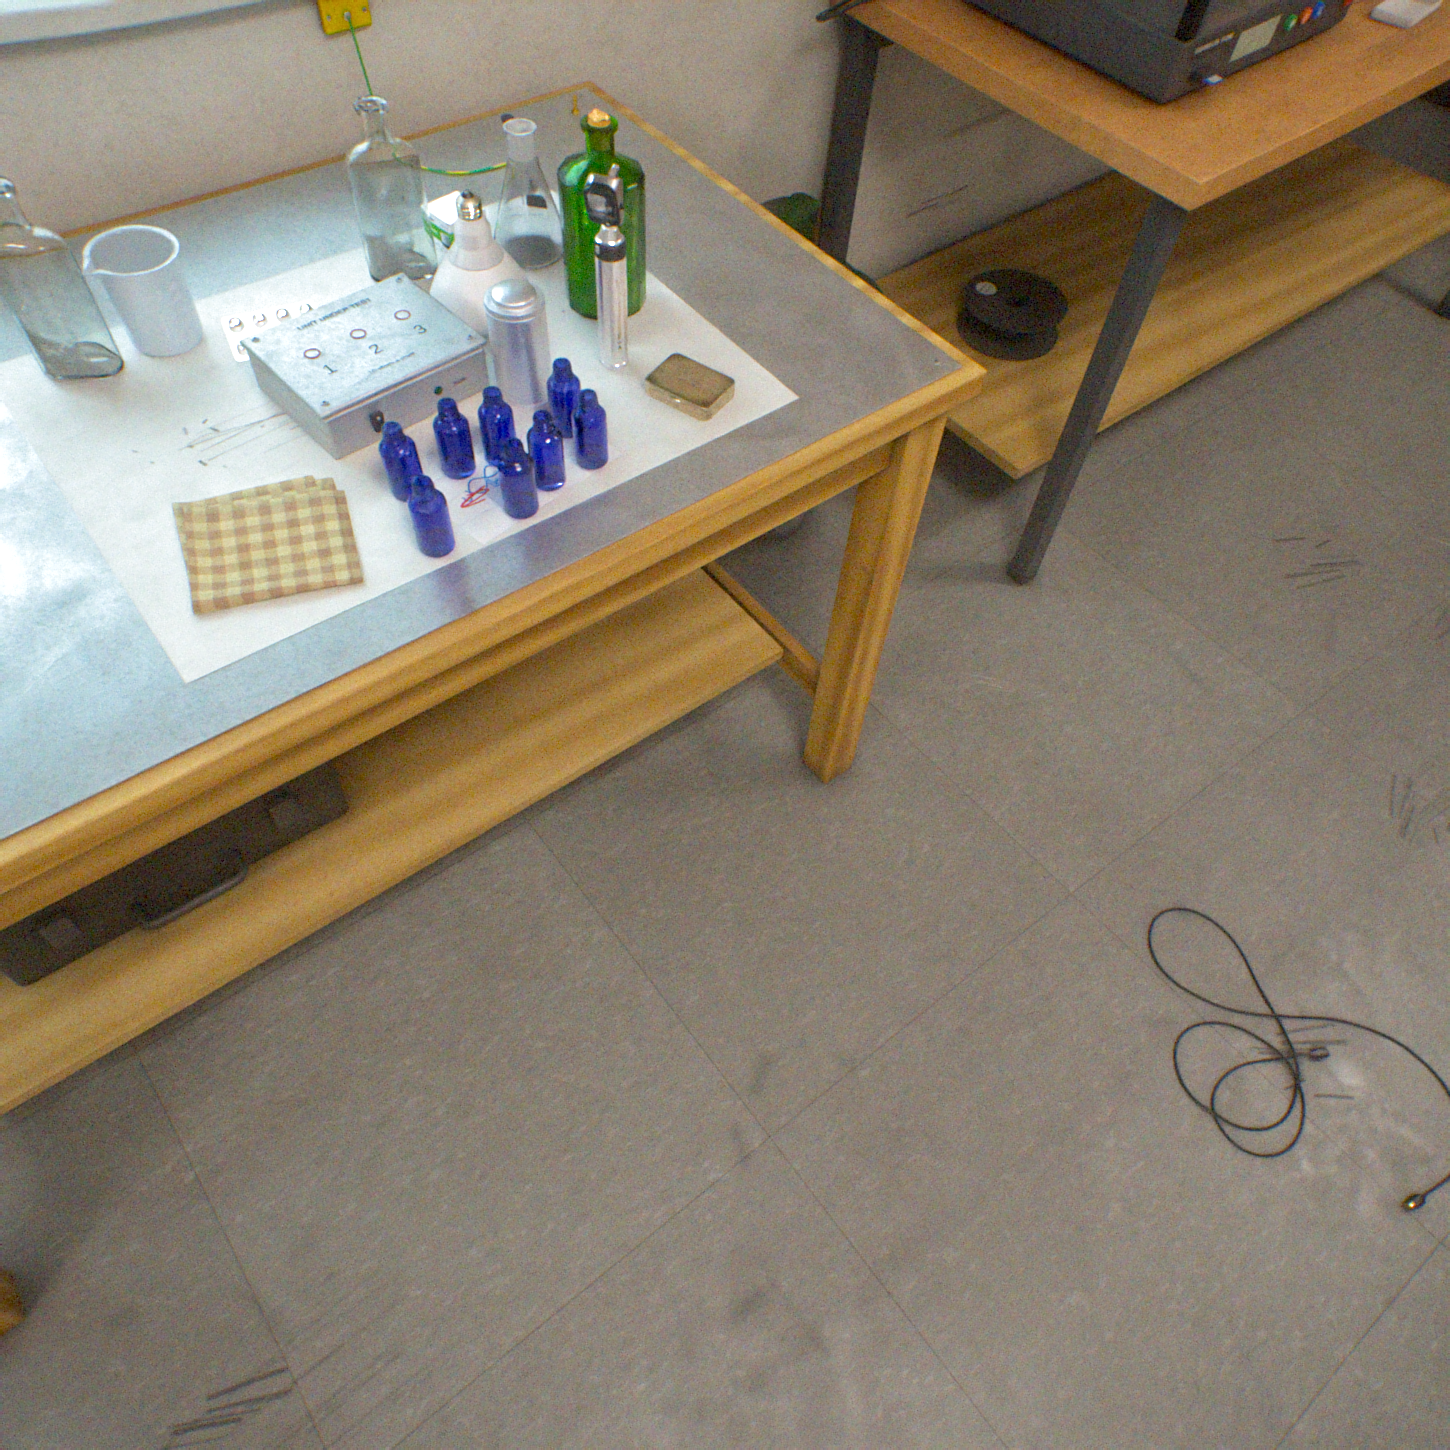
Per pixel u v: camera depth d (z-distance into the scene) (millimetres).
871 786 1831
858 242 2229
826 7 1801
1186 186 1469
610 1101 1509
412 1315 1350
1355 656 2052
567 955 1628
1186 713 1955
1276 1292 1417
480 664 1057
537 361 1093
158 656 919
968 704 1943
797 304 1257
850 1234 1427
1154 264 1585
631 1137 1483
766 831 1769
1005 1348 1362
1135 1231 1449
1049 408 2079
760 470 1097
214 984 1360
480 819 1505
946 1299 1390
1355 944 1708
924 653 2007
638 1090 1519
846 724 1704
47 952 1318
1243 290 2334
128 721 880
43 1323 1334
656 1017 1580
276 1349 1324
